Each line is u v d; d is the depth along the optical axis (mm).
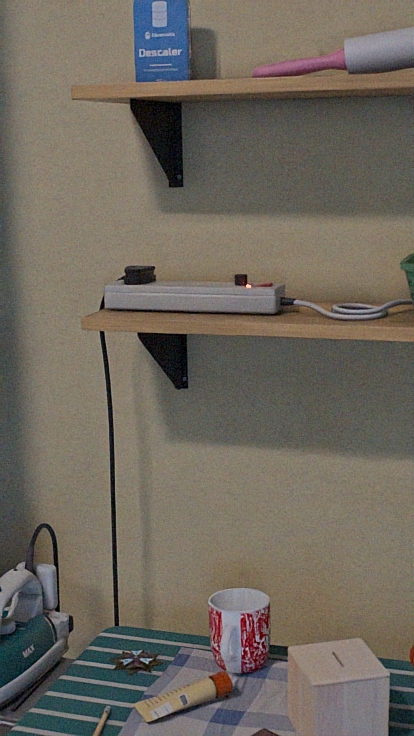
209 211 1541
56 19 1553
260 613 1419
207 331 1366
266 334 1343
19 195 1627
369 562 1573
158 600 1694
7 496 1741
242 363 1571
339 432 1547
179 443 1628
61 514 1717
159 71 1436
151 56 1434
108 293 1457
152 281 1476
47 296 1647
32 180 1616
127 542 1690
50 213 1617
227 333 1358
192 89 1309
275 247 1521
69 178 1597
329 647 1299
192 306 1423
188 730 1299
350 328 1308
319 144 1473
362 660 1266
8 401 1705
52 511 1721
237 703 1360
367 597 1585
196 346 1588
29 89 1588
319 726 1228
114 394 1645
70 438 1684
